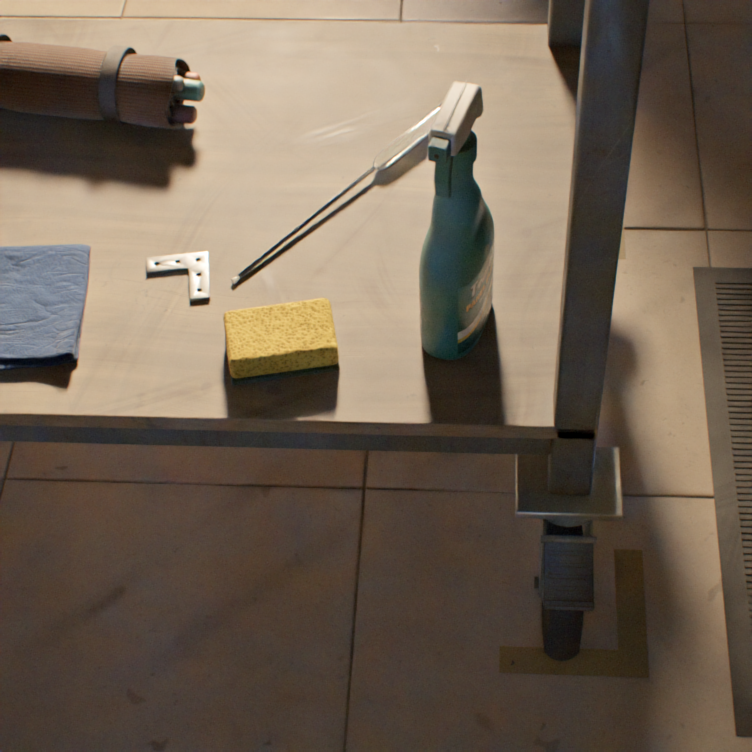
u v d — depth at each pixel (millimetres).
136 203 1579
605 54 1063
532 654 1581
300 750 1524
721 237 1940
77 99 1613
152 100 1597
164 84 1594
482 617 1611
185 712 1553
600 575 1639
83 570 1661
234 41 1735
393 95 1671
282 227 1552
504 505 1697
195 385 1428
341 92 1677
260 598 1633
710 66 2144
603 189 1160
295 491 1718
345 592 1635
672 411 1772
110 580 1652
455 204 1325
